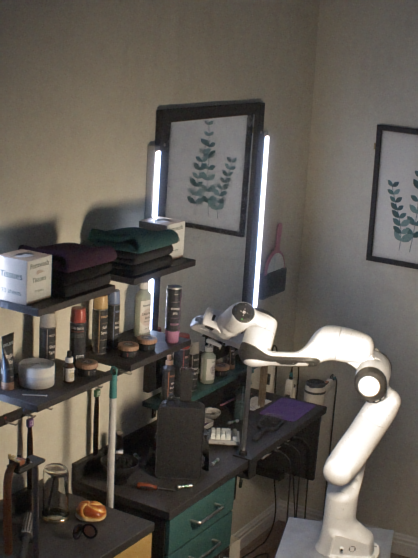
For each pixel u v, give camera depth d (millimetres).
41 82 3025
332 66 4584
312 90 4643
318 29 4583
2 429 3153
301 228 4792
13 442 3211
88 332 3469
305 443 4357
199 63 3773
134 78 3436
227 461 3760
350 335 3302
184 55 3675
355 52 4516
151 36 3475
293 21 4366
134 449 3810
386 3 4398
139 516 3409
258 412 4254
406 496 4779
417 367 4640
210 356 4035
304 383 4948
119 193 3484
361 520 4923
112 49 3298
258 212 4329
